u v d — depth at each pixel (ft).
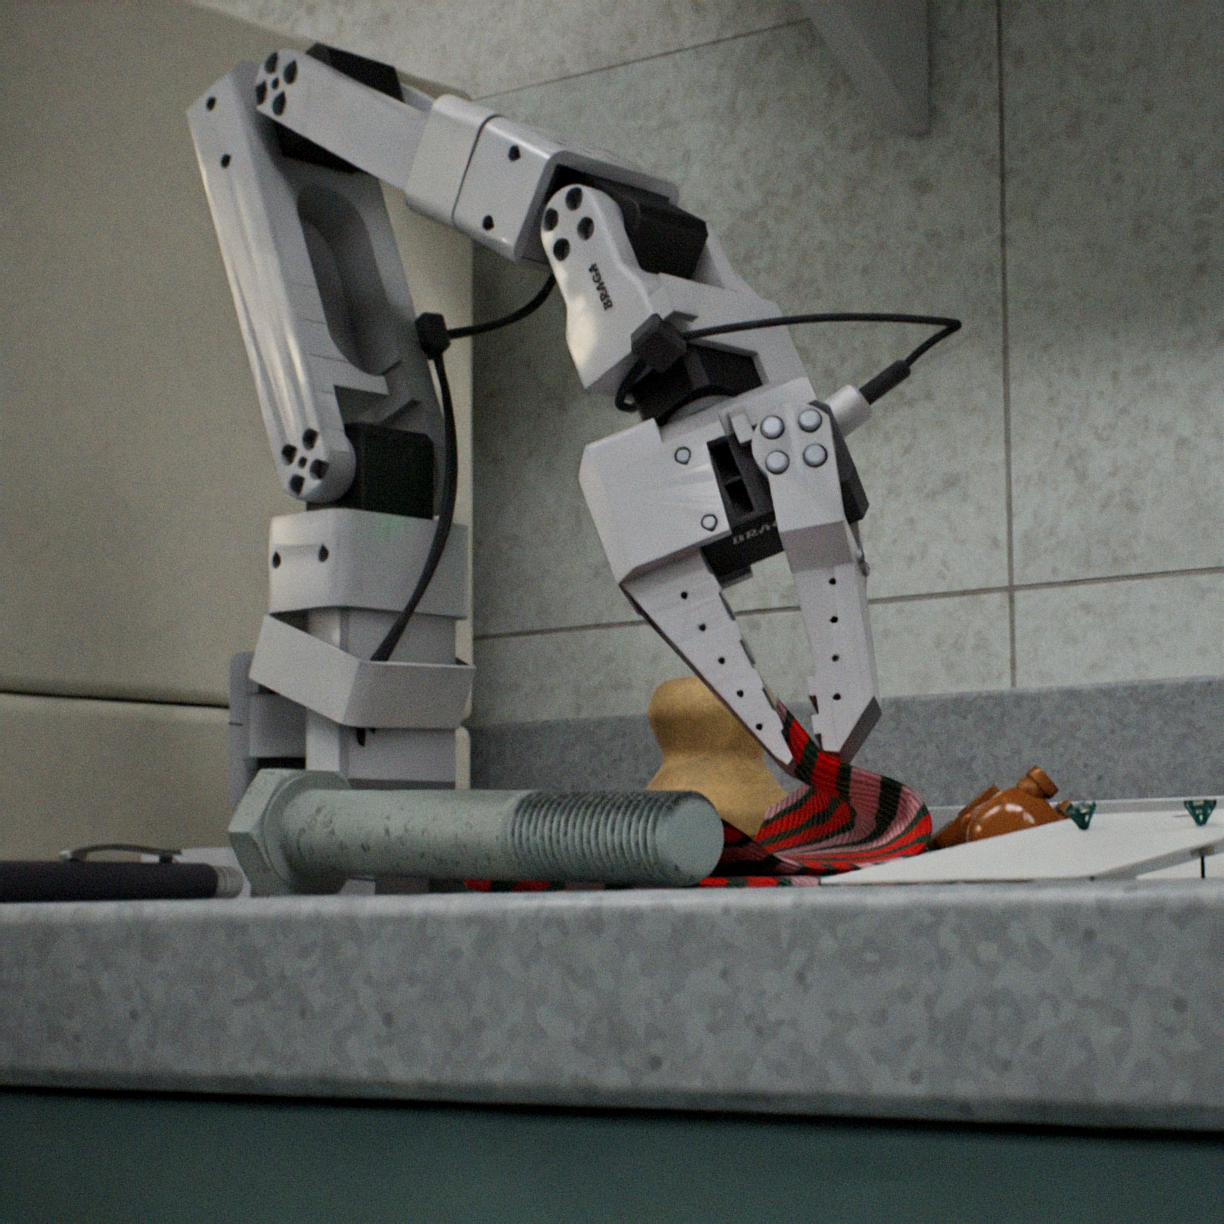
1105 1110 1.171
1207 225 3.396
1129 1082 1.164
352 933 1.433
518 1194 1.460
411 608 2.592
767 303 2.491
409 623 2.628
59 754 3.229
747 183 3.819
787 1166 1.362
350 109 2.597
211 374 3.470
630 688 3.866
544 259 2.476
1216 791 3.267
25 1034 1.575
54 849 3.213
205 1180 1.598
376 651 2.563
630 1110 1.480
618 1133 1.425
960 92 3.626
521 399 4.030
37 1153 1.685
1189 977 1.151
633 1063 1.318
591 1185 1.432
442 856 1.817
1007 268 3.560
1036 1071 1.190
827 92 3.752
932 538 3.593
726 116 3.851
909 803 2.230
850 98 3.729
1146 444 3.420
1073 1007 1.182
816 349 3.727
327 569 2.562
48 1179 1.677
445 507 2.652
